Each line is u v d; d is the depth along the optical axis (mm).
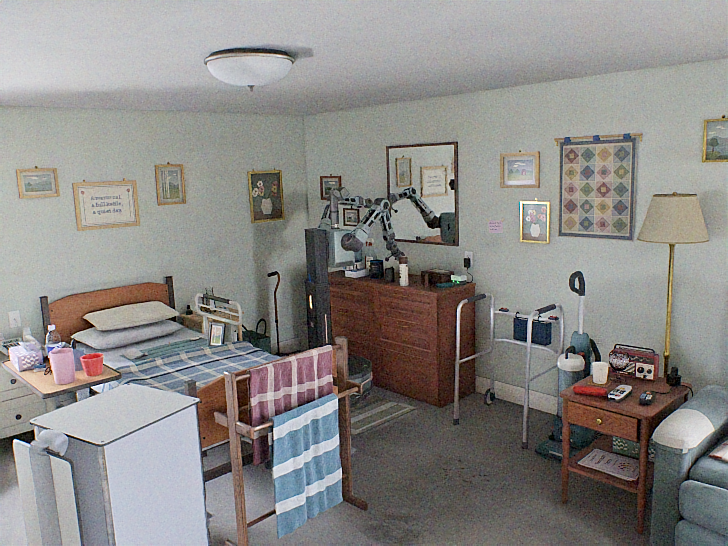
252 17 1994
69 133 4383
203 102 4404
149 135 4788
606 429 2906
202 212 5169
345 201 4963
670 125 3472
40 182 4277
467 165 4520
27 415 3982
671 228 3195
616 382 3181
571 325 4100
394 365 4714
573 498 3213
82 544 2045
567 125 3916
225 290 5397
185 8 1850
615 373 3286
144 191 4805
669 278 3369
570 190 3953
